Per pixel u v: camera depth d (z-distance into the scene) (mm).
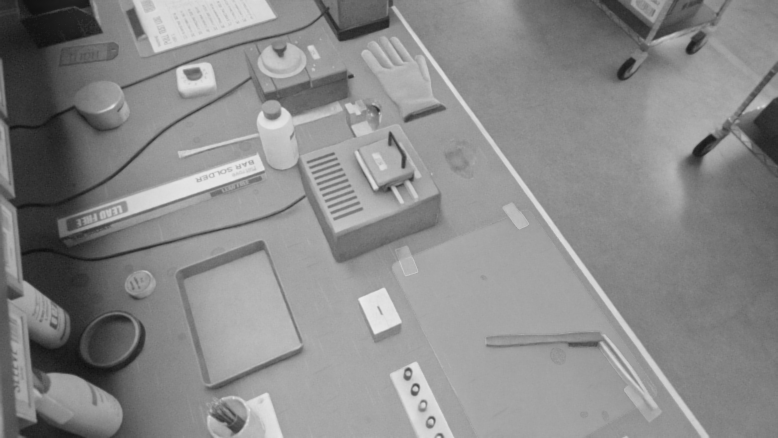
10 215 501
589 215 1981
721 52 2530
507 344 779
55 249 801
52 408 560
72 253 851
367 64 1120
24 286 688
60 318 756
